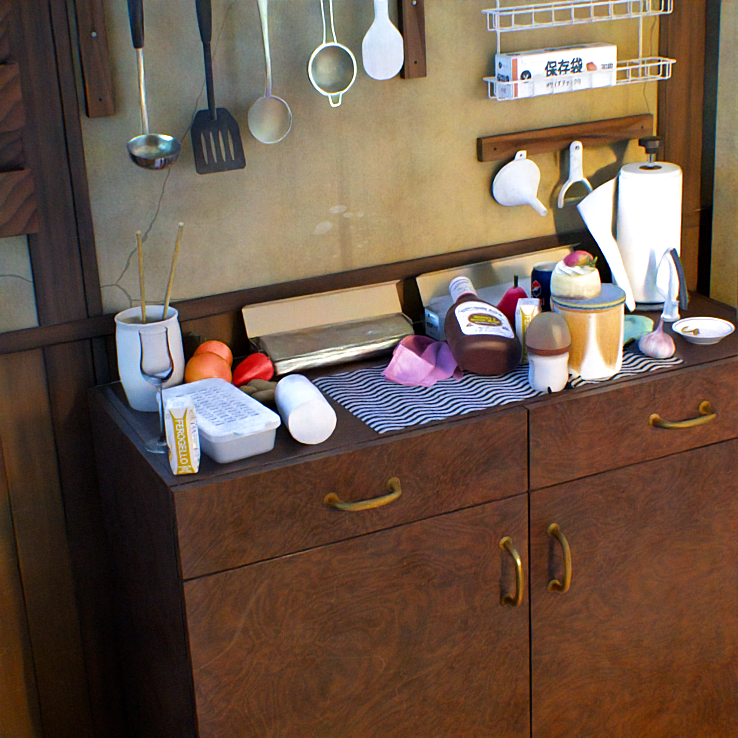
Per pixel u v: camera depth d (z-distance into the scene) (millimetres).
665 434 2286
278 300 2371
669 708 2480
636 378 2252
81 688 2492
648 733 2476
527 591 2259
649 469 2294
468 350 2244
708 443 2333
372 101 2398
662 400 2262
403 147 2449
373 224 2469
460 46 2439
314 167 2388
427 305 2484
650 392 2247
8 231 2132
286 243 2407
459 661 2241
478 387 2239
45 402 2305
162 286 2333
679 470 2323
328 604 2099
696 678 2487
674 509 2344
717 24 2658
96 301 2286
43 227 2213
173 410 1947
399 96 2417
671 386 2262
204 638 2023
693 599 2426
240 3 2248
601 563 2310
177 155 2155
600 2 2430
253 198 2357
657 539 2348
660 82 2635
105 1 2156
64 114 2175
